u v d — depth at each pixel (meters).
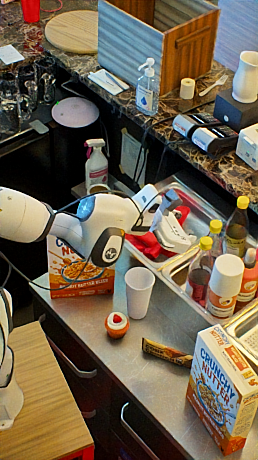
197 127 2.324
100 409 2.261
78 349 2.175
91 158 2.838
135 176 2.562
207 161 2.318
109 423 2.255
